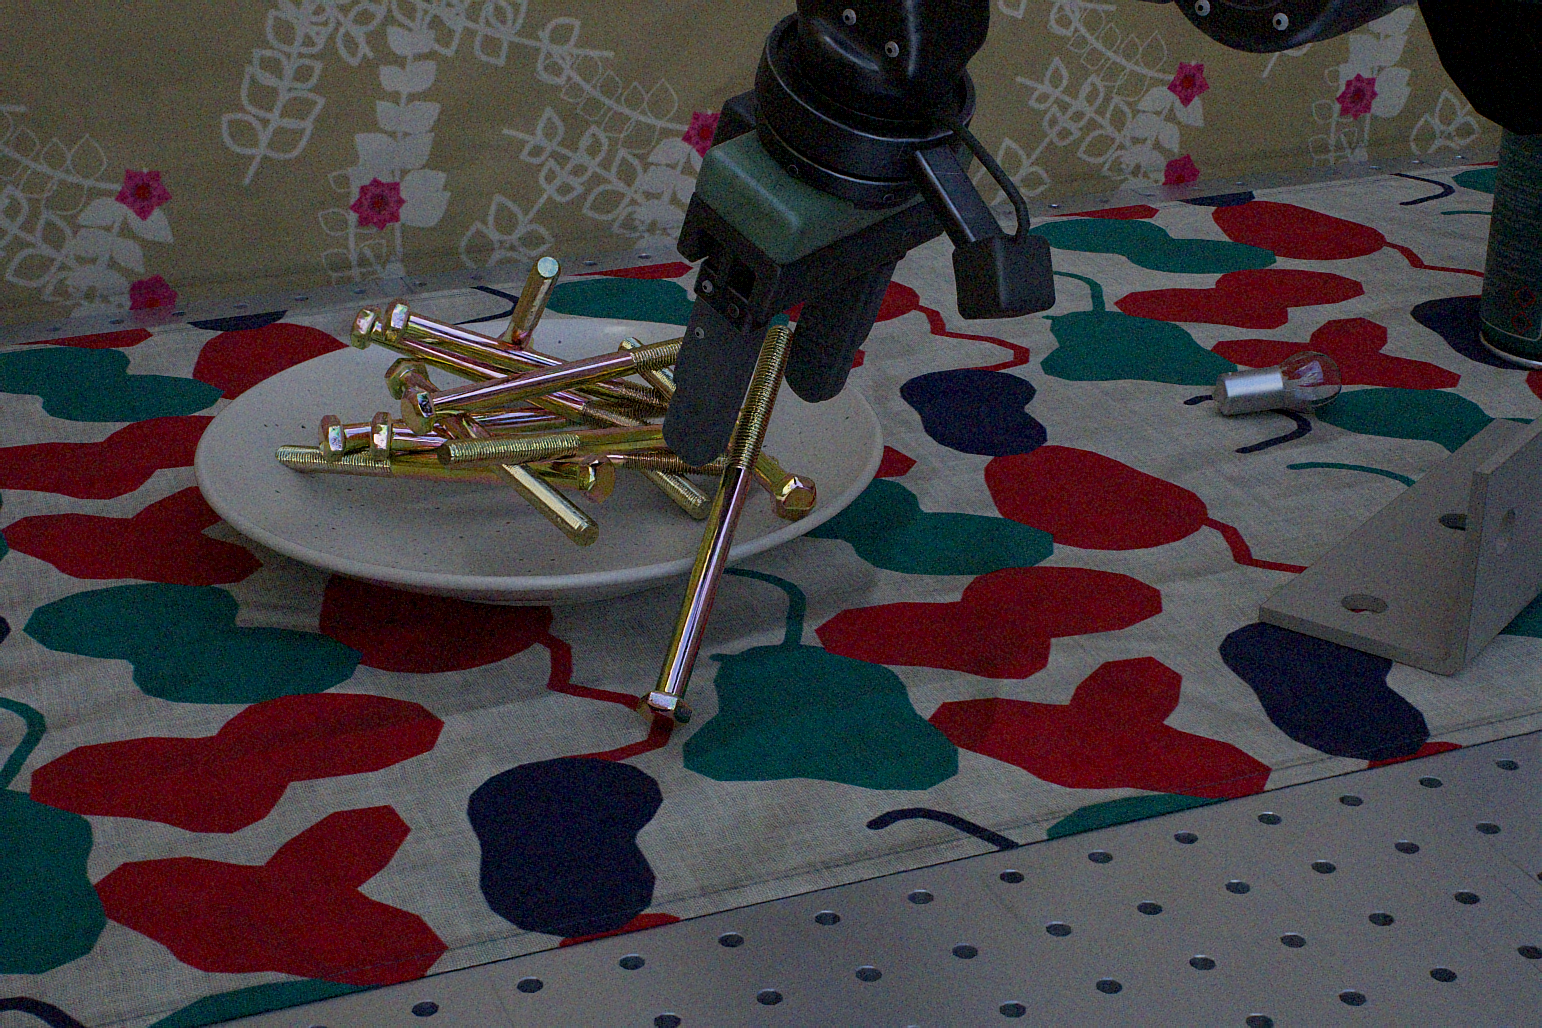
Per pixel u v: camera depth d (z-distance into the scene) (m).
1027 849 0.623
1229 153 1.170
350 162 1.010
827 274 0.659
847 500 0.737
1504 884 0.608
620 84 1.041
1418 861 0.618
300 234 1.014
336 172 1.009
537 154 1.039
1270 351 0.953
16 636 0.729
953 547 0.787
